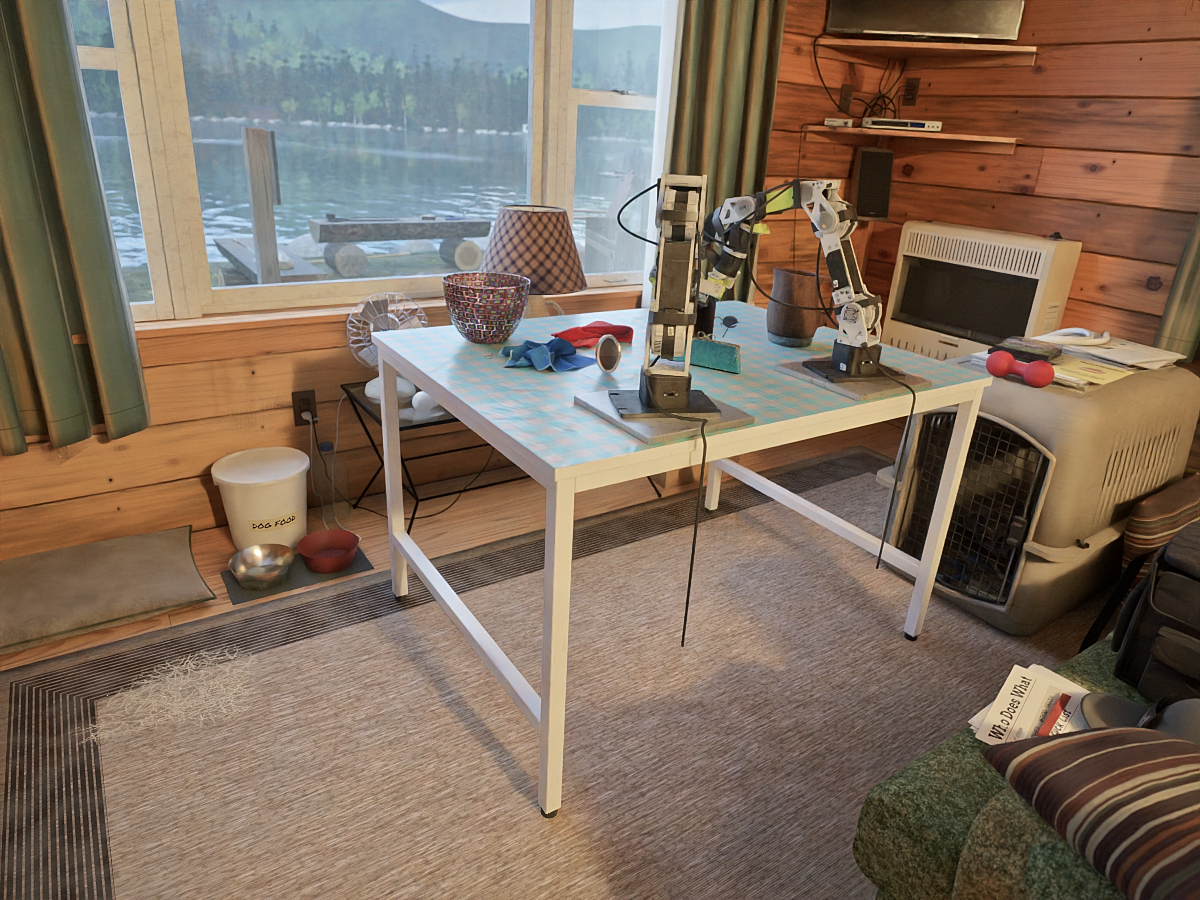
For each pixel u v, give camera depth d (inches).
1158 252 103.20
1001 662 75.70
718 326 79.99
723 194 111.45
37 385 74.90
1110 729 32.19
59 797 54.54
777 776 60.51
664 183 51.15
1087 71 106.39
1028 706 42.39
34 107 68.58
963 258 118.70
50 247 70.14
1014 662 75.80
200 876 49.57
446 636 74.97
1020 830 30.75
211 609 77.16
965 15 112.76
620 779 59.40
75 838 51.51
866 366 62.67
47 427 76.60
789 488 111.78
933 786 37.20
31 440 78.35
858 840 38.55
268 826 53.51
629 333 71.34
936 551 74.09
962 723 67.22
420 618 77.47
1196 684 40.13
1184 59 96.78
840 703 68.92
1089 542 75.48
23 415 75.63
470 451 109.35
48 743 59.16
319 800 55.88
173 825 53.05
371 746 61.11
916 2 113.67
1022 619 77.83
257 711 63.94
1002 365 76.09
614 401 52.91
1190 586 40.72
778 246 129.89
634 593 83.89
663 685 69.99
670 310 51.13
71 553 79.20
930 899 35.17
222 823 53.48
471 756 60.75
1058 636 80.35
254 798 55.67
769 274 131.00
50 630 69.57
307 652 71.47
